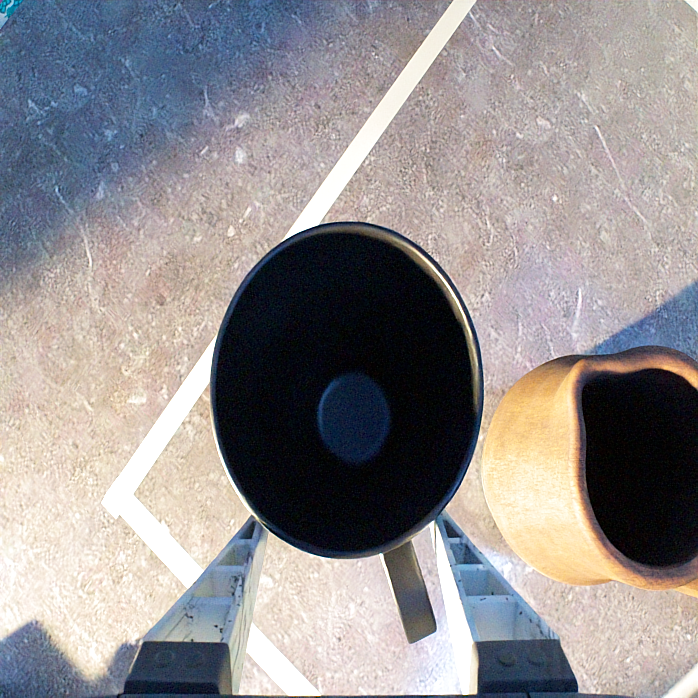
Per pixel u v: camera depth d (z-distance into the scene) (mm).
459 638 156
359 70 523
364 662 455
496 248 504
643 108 528
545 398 352
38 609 451
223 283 492
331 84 520
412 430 255
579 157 519
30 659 445
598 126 524
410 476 236
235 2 528
